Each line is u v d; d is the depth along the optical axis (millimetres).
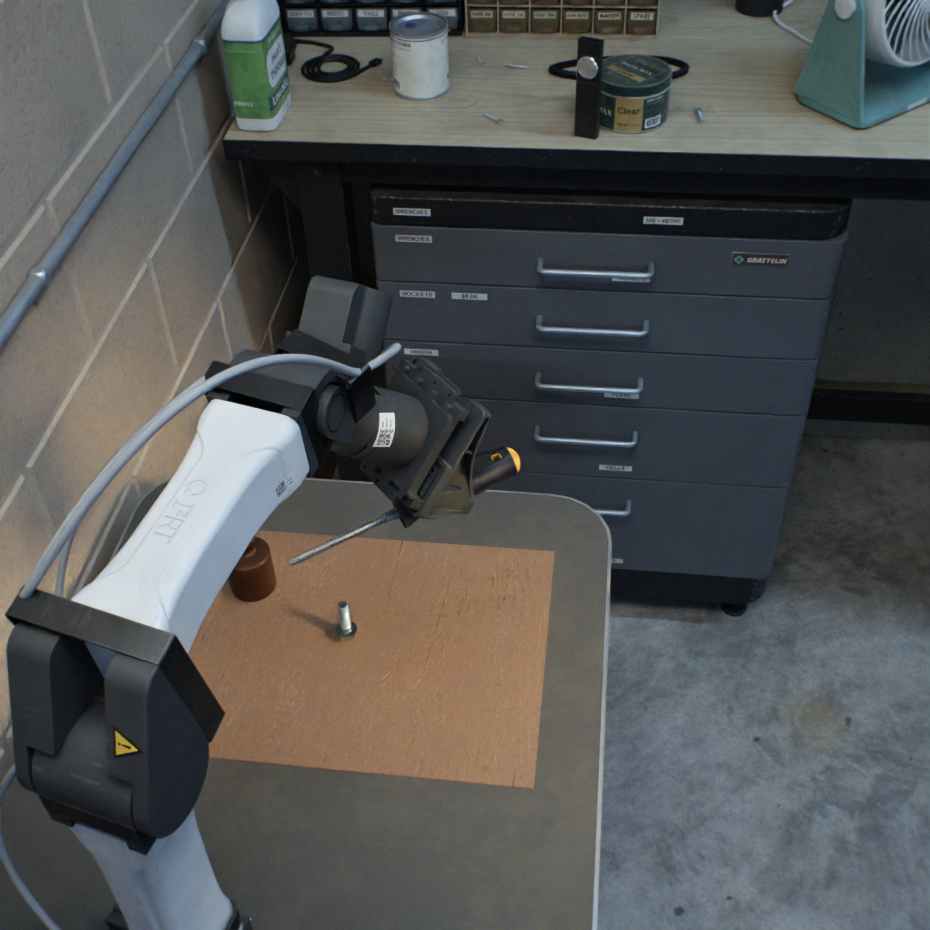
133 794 624
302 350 786
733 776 2070
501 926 1000
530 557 1313
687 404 1937
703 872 1939
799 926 1865
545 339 1884
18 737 642
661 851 1970
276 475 721
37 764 646
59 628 613
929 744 2102
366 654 1221
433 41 1688
